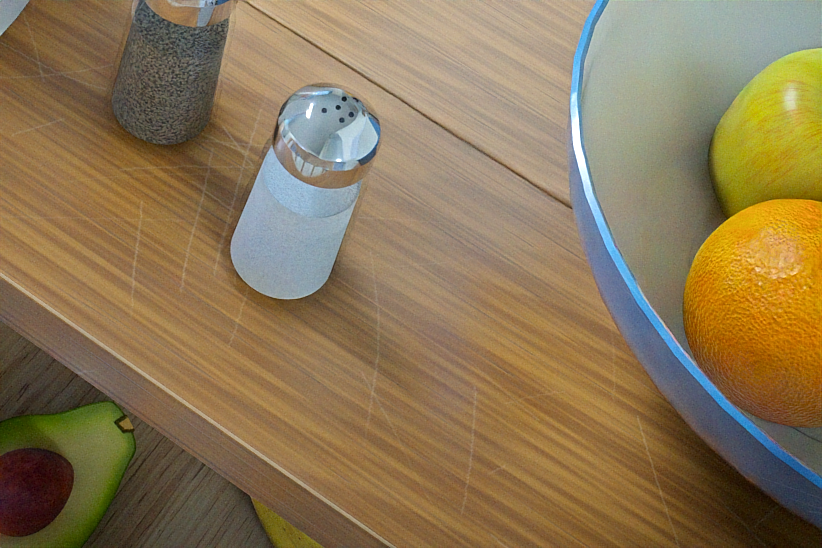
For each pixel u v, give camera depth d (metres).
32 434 0.718
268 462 0.466
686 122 0.582
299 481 0.464
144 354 0.478
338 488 0.465
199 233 0.514
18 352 0.786
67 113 0.533
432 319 0.516
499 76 0.603
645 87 0.565
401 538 0.460
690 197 0.572
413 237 0.537
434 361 0.505
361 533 0.461
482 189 0.561
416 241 0.536
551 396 0.508
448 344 0.511
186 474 0.766
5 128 0.521
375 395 0.490
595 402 0.511
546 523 0.476
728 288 0.485
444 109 0.583
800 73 0.536
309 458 0.469
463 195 0.556
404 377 0.498
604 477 0.493
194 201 0.522
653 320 0.434
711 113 0.590
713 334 0.488
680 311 0.533
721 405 0.421
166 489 0.758
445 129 0.576
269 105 0.560
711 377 0.498
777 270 0.477
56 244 0.496
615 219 0.527
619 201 0.536
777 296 0.474
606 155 0.535
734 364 0.483
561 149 0.585
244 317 0.497
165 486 0.758
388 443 0.480
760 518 0.498
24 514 0.672
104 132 0.531
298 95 0.458
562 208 0.565
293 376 0.487
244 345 0.490
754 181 0.537
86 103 0.538
